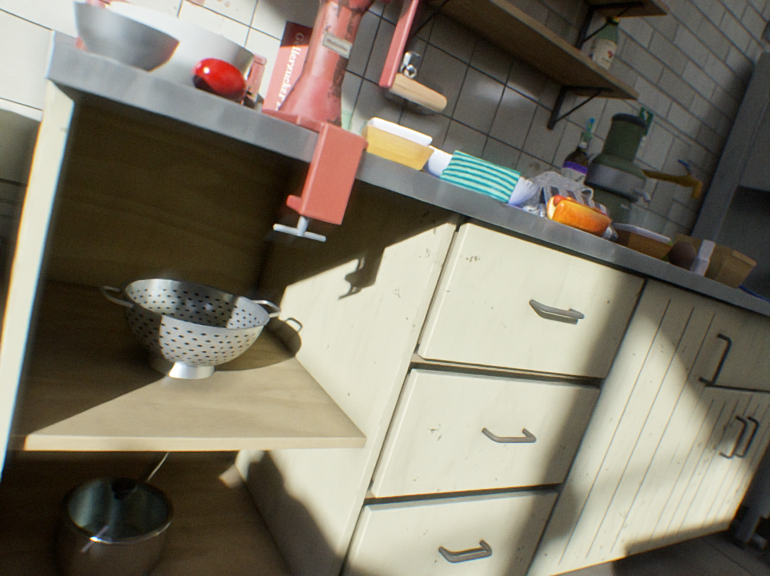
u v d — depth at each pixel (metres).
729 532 2.155
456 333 0.895
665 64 2.020
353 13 0.701
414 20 1.425
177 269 1.274
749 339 1.549
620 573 1.622
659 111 2.090
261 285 1.378
